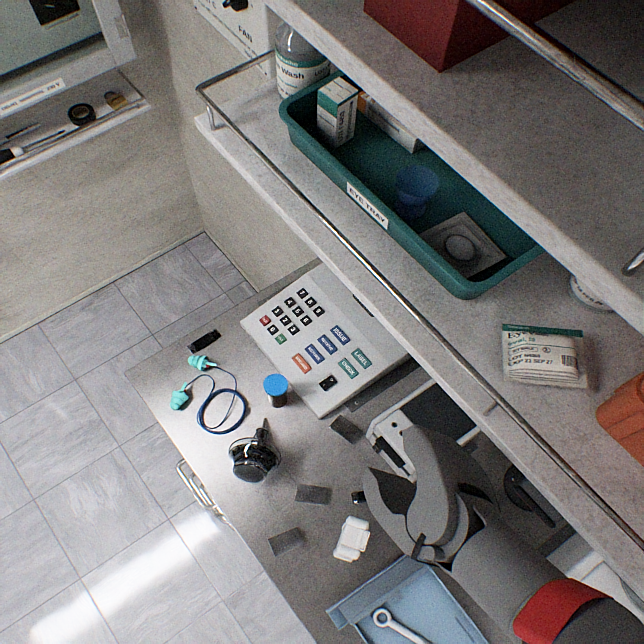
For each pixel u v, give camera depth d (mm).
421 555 506
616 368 577
